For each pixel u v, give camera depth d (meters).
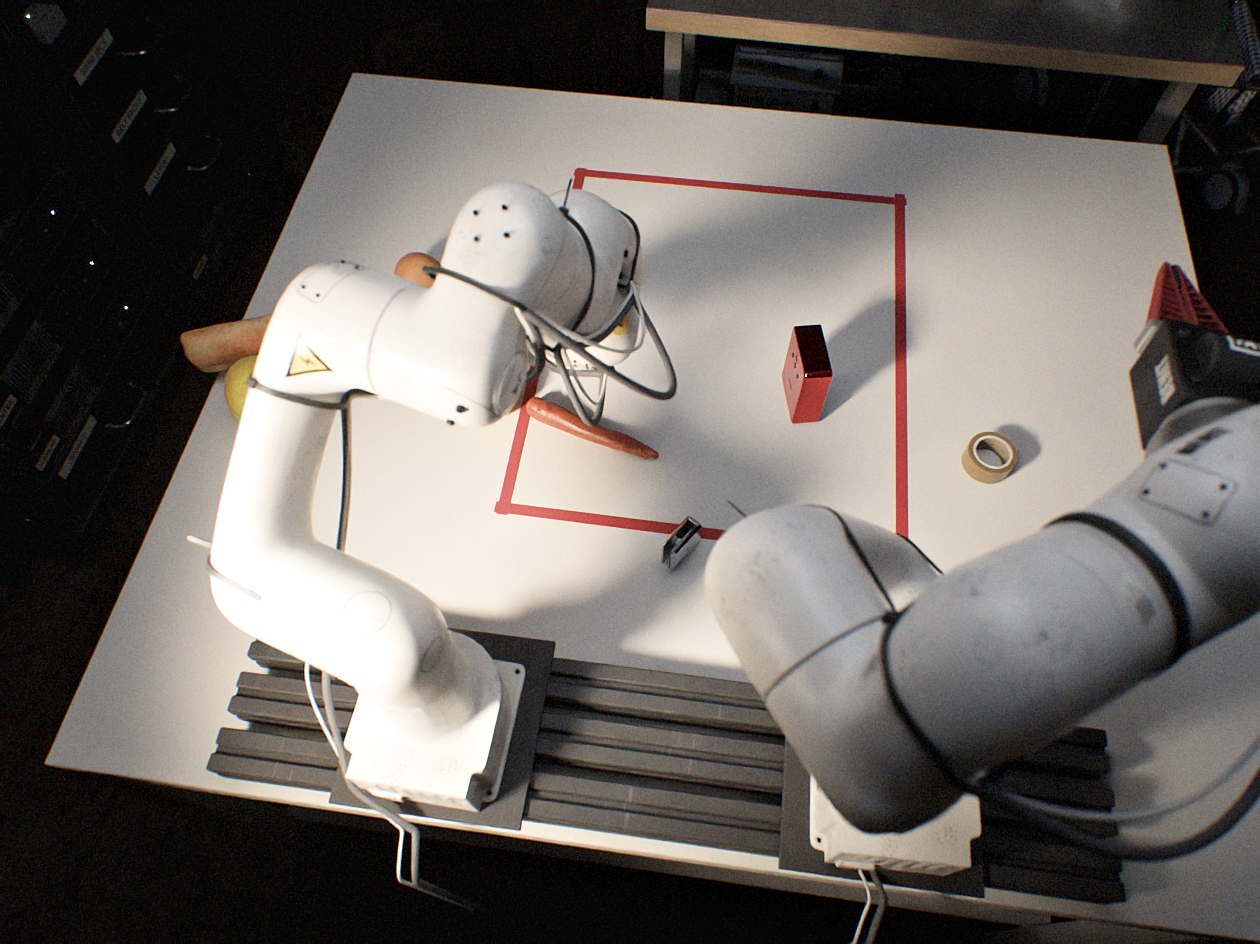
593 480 1.024
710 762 0.831
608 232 0.693
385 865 1.601
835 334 1.126
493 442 1.049
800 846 0.790
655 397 0.642
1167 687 0.906
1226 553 0.378
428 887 0.819
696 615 0.944
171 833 1.628
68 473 1.767
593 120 1.321
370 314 0.566
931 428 1.058
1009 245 1.199
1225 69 1.329
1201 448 0.397
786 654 0.427
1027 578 0.355
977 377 1.094
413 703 0.659
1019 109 2.584
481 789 0.797
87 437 1.806
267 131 2.325
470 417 0.572
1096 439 1.050
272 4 2.830
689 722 0.875
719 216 1.226
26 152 1.557
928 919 1.558
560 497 1.013
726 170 1.270
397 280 0.586
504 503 1.009
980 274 1.174
